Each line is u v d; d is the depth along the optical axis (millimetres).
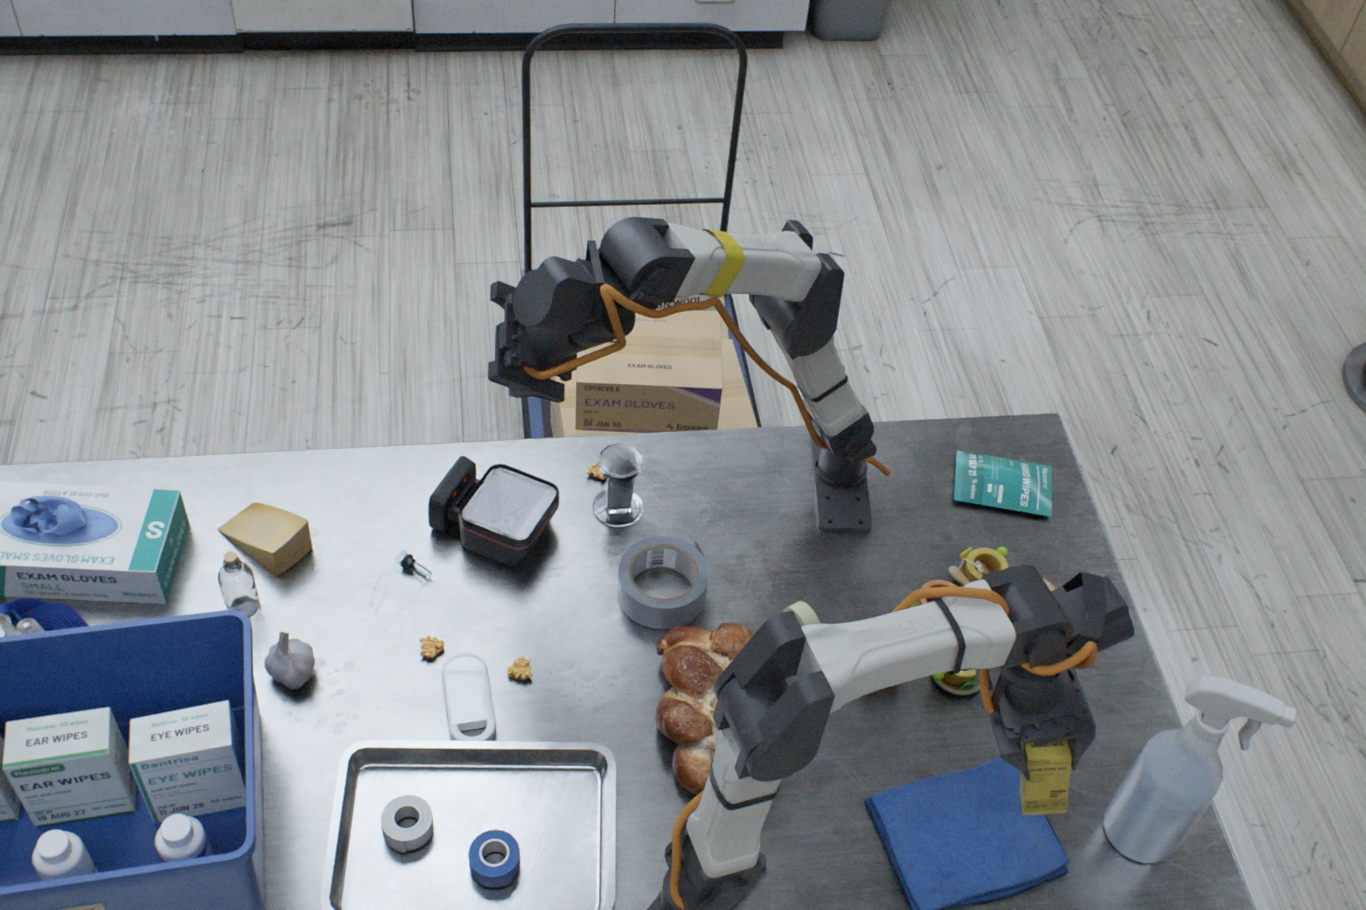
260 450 3087
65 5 3769
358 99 3901
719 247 1506
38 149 3661
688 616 1789
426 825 1569
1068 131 4071
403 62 4025
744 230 3681
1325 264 3783
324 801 1608
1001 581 1301
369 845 1578
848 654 1233
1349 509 3233
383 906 1535
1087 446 3292
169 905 1442
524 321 1437
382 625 1763
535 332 1522
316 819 1594
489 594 1805
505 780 1642
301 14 3848
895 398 3341
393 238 3554
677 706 1650
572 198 3707
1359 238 3866
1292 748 2816
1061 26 4419
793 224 1615
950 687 1758
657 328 2711
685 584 1840
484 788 1633
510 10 3958
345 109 3868
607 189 3742
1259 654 2955
